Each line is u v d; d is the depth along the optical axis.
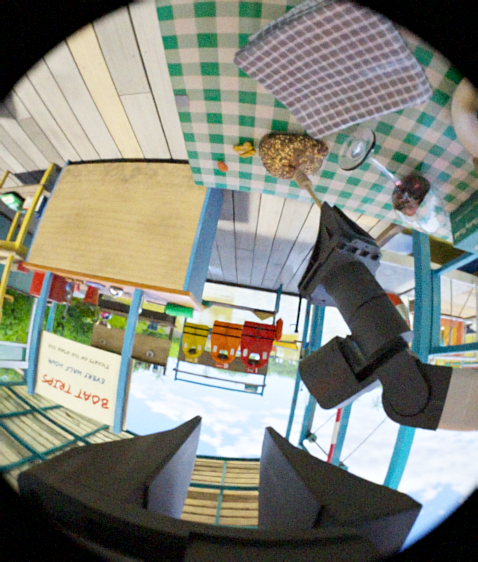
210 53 0.243
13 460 1.577
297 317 4.099
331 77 0.202
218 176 0.528
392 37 0.128
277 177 0.453
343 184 0.476
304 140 0.367
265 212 2.114
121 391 1.242
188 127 0.393
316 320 3.582
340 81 0.204
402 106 0.200
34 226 3.066
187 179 1.511
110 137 1.374
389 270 2.742
